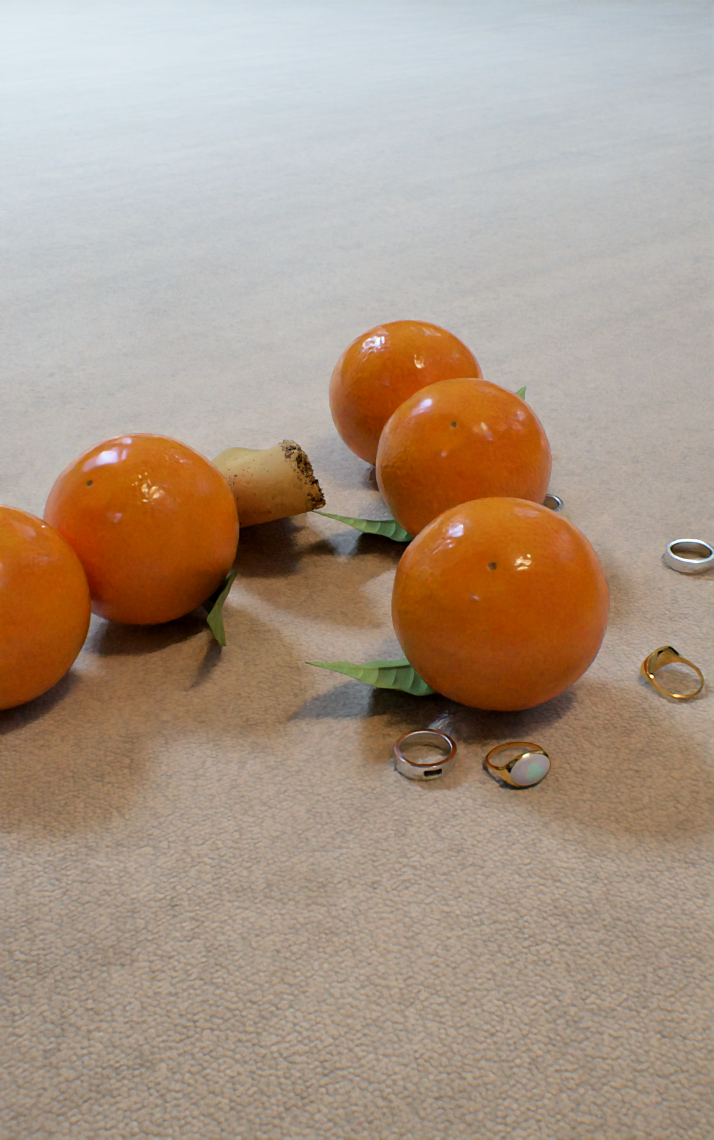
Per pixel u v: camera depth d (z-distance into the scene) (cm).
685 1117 31.9
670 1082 32.8
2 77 188.6
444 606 43.0
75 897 39.0
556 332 84.2
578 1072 33.1
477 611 42.5
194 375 78.3
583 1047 33.8
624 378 76.6
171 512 47.9
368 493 63.4
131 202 118.2
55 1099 32.6
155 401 74.6
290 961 36.6
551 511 45.2
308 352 81.6
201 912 38.4
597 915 38.0
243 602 54.3
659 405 72.8
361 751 45.1
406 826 41.6
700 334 83.4
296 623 52.7
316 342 83.2
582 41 213.6
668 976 35.9
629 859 40.1
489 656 42.8
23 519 45.7
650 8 256.6
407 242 104.4
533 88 171.7
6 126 153.4
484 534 43.4
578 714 46.8
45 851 40.8
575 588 43.1
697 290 91.7
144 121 154.8
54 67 196.9
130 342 83.9
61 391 76.3
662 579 55.4
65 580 45.4
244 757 44.9
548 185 121.5
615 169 127.1
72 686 49.0
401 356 60.4
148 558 47.8
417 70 187.9
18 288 94.9
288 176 126.8
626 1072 33.1
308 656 50.5
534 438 54.6
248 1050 33.9
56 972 36.4
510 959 36.5
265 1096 32.6
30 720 47.1
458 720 46.6
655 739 45.5
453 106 160.5
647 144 137.7
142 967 36.5
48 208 116.7
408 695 48.1
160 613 49.6
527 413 55.1
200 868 40.0
